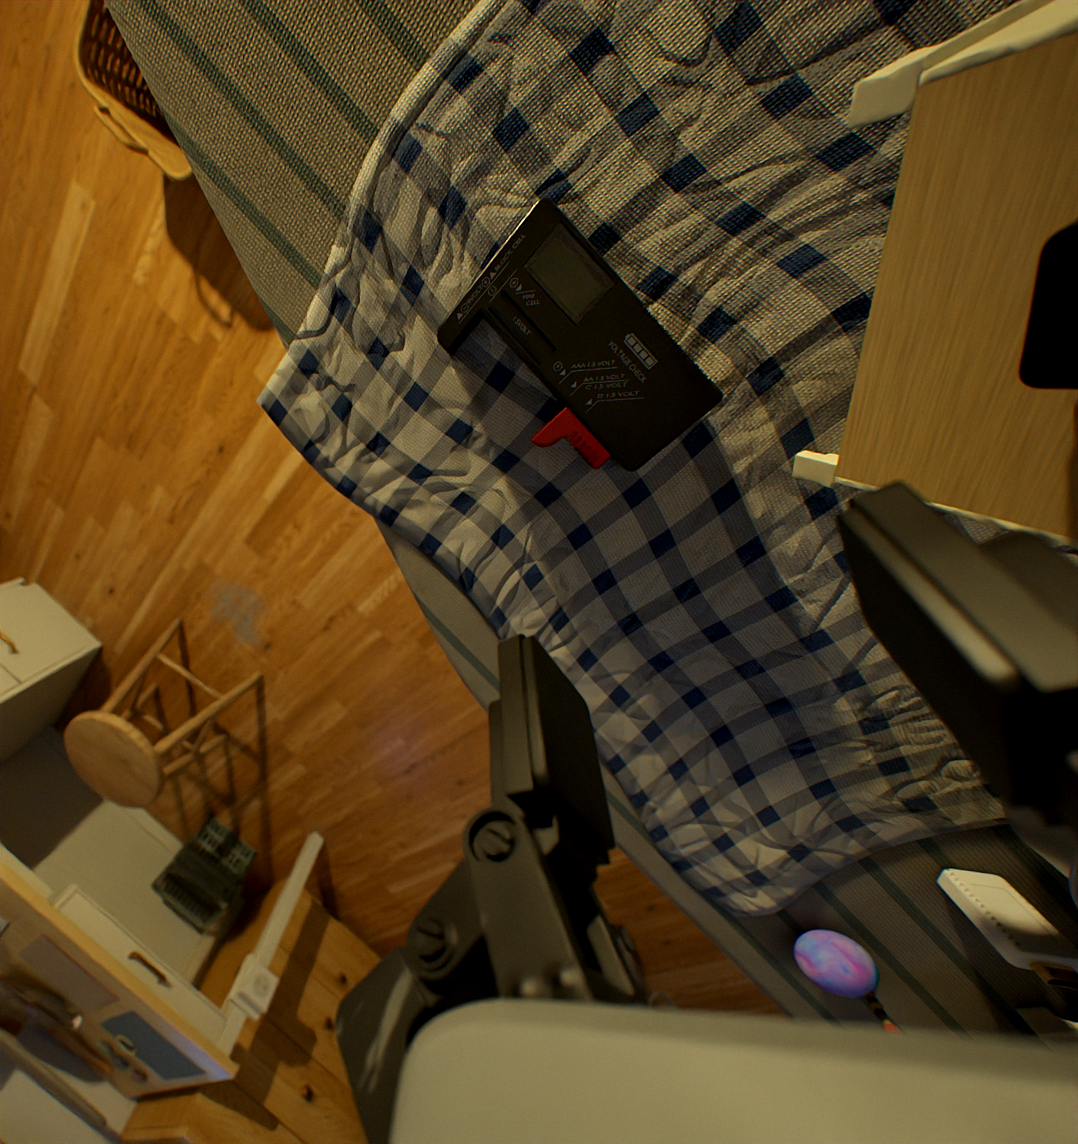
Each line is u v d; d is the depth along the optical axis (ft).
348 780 5.167
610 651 0.919
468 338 0.778
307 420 0.917
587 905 0.285
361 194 0.739
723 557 0.793
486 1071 0.191
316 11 0.674
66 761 6.469
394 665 4.351
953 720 0.224
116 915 5.778
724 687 0.880
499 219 0.703
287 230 0.799
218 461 4.054
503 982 0.226
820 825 0.923
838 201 0.592
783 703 0.859
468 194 0.702
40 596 5.372
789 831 0.942
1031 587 0.193
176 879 6.092
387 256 0.765
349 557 4.038
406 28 0.652
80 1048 4.491
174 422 4.033
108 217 3.504
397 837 5.297
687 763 0.964
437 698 4.352
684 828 1.027
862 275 0.610
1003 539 0.209
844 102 0.559
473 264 0.735
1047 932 0.770
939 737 0.802
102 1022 4.092
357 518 3.868
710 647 0.858
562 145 0.649
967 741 0.220
